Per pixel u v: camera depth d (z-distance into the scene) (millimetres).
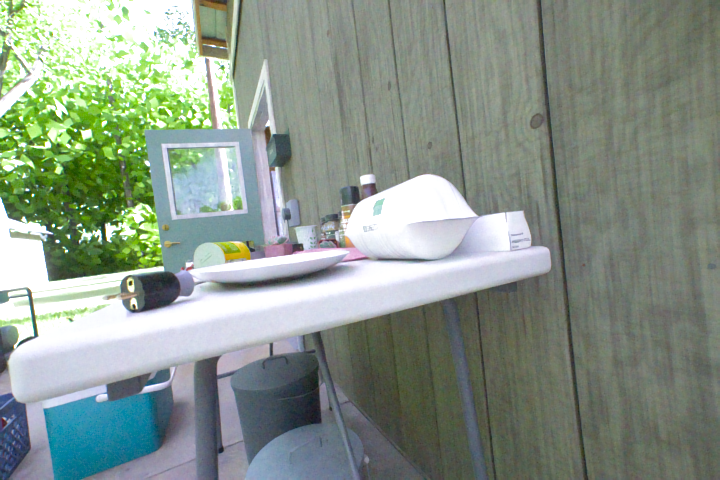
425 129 781
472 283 402
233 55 3533
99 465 1213
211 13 3848
